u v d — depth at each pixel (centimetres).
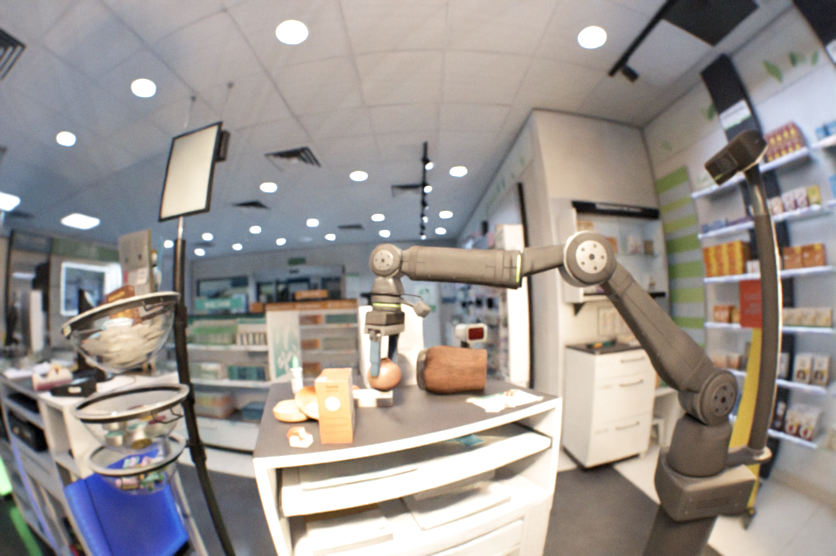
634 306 48.3
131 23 72.2
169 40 99.6
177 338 68.5
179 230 69.9
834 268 54.5
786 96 62.3
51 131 107.4
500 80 188.1
